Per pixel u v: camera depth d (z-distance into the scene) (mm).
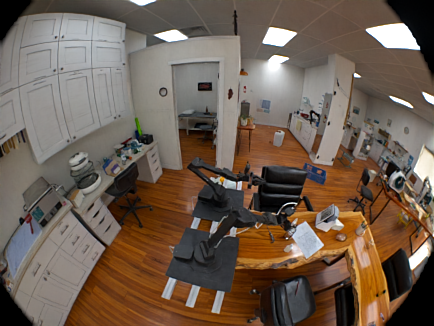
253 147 3880
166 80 1974
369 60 877
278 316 302
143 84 2069
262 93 5329
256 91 5350
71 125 930
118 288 872
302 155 3515
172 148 2658
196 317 743
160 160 2890
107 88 1292
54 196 673
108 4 554
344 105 2135
